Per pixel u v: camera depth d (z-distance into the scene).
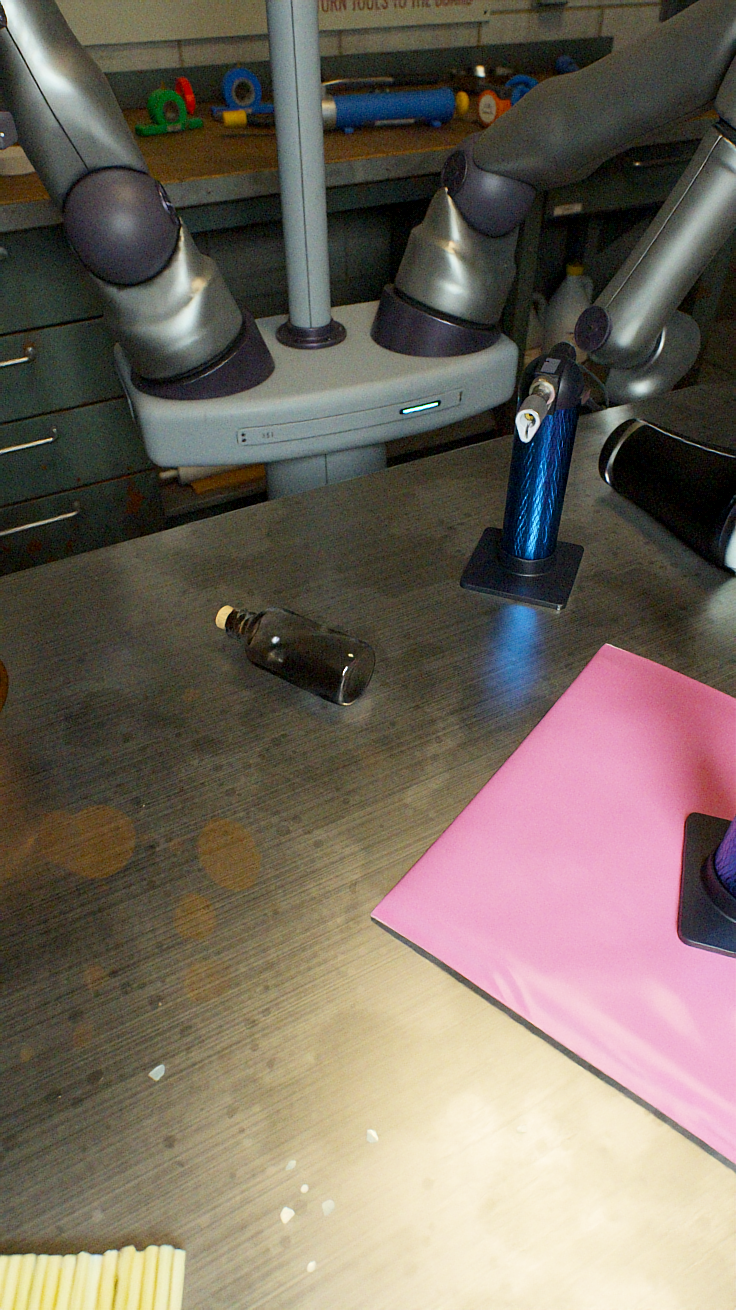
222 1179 0.302
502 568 0.568
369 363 0.975
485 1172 0.304
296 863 0.401
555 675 0.497
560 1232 0.290
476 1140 0.312
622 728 0.455
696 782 0.429
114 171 0.782
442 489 0.651
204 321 0.864
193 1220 0.293
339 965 0.363
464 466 0.677
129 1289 0.269
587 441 0.708
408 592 0.555
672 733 0.453
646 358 0.819
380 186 1.586
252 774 0.442
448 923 0.370
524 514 0.532
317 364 0.973
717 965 0.355
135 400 0.923
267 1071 0.330
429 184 1.631
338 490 0.649
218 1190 0.299
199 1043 0.338
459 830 0.408
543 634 0.524
